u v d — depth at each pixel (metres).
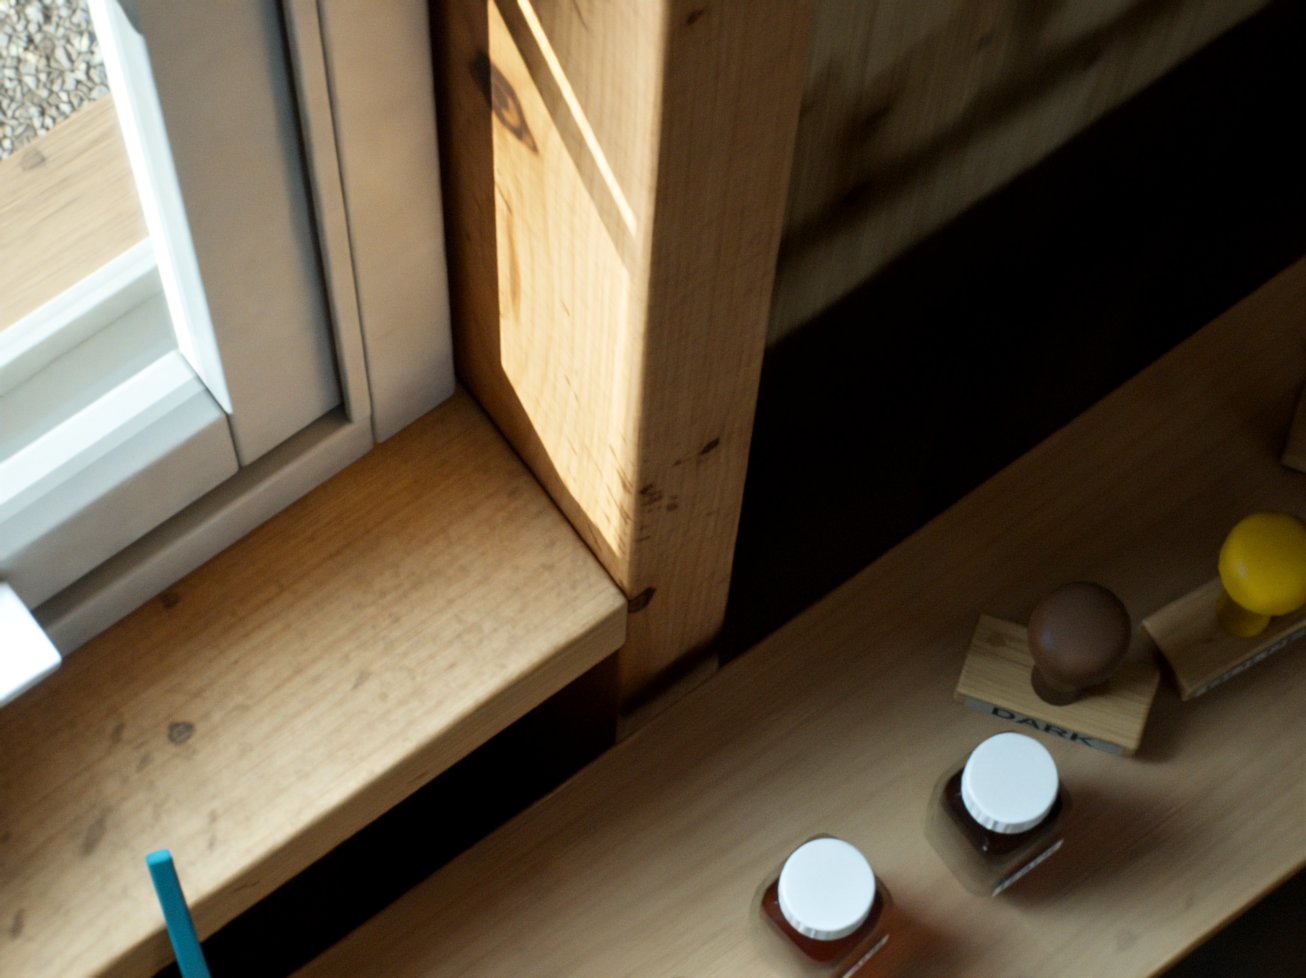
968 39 1.068
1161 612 1.052
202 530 0.938
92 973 0.930
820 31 0.982
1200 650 1.049
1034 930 1.037
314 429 0.946
